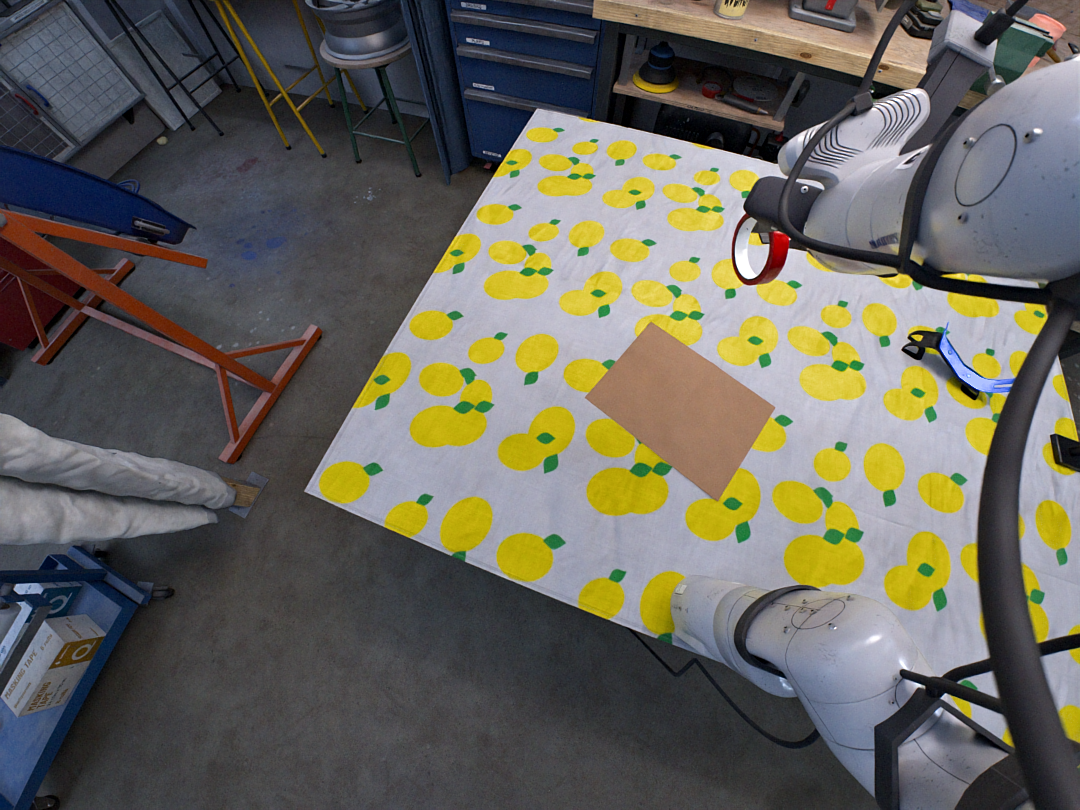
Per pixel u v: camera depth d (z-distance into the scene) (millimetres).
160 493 755
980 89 713
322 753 958
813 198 273
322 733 977
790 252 771
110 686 1002
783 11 847
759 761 951
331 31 1393
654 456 594
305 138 2053
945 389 642
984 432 608
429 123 2092
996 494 62
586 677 1039
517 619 1100
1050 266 98
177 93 2072
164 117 2052
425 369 657
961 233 116
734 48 873
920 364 663
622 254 765
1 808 754
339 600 1117
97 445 1311
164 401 1386
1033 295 109
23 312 1414
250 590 1123
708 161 891
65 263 689
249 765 940
